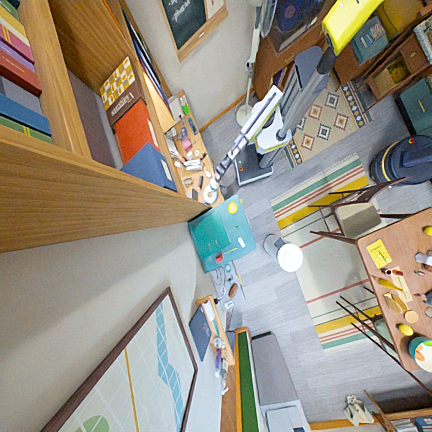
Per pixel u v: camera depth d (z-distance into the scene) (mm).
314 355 1769
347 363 1666
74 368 235
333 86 1585
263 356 1631
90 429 221
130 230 476
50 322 227
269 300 1903
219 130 1996
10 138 97
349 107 1551
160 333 444
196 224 1046
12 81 138
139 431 287
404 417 1356
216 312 743
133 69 491
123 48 477
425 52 971
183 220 951
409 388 1500
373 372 1592
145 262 508
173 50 1021
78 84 471
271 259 1875
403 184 1287
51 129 153
